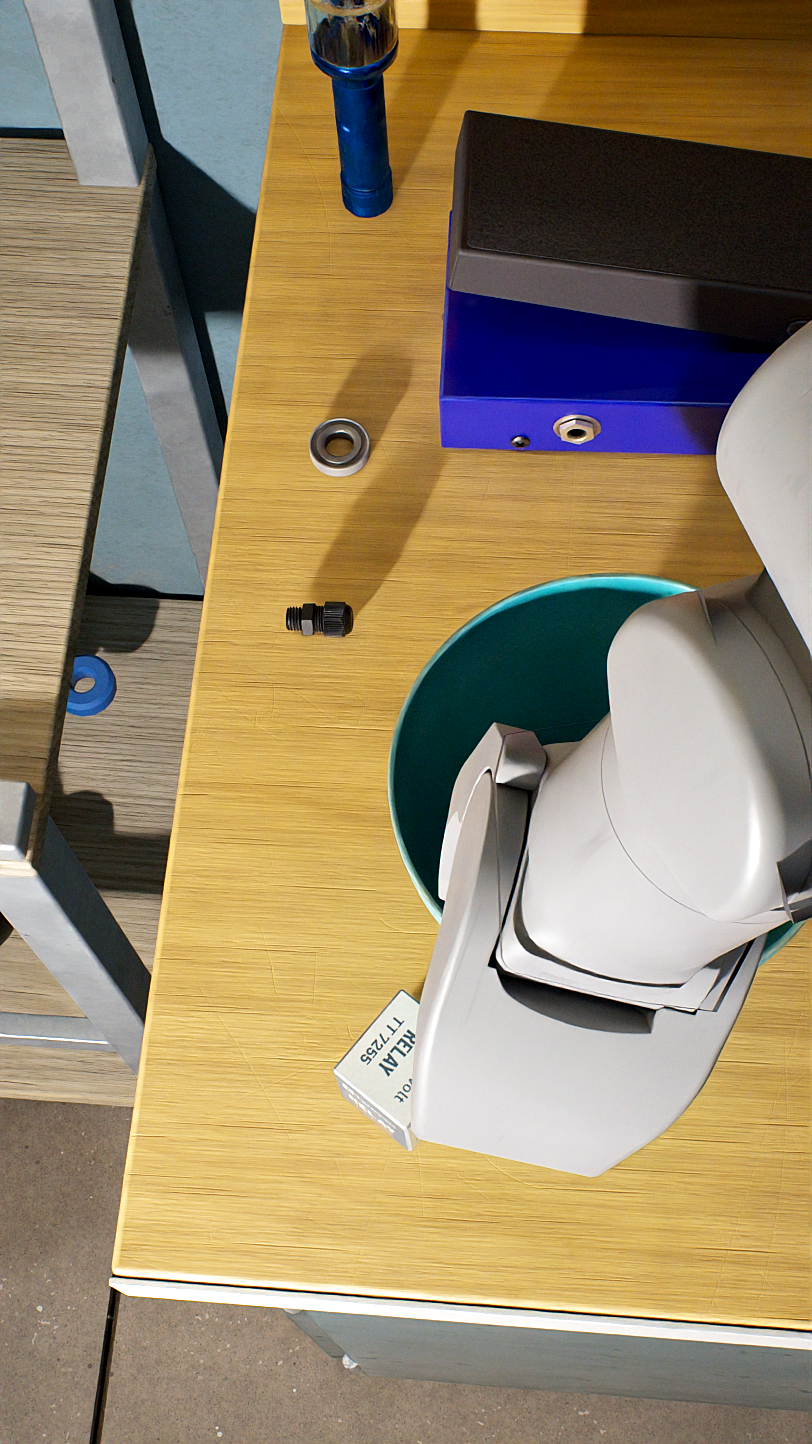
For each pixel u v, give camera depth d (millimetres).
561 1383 1350
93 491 1046
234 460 910
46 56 1030
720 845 340
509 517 891
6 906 1039
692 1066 499
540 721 806
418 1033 515
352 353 932
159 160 1172
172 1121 781
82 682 1707
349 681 860
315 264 955
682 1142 769
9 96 1128
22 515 1039
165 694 1699
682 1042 495
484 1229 758
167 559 1685
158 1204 768
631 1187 763
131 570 1711
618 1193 762
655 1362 1089
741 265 817
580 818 417
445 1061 501
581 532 886
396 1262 755
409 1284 751
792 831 328
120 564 1702
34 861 963
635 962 449
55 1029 1384
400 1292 750
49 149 1143
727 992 487
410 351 931
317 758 845
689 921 404
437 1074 505
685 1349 987
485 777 496
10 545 1032
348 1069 736
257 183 1186
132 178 1122
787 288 815
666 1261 750
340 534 891
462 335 873
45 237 1116
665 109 986
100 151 1101
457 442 894
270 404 922
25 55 1094
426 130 987
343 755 845
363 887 819
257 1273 755
